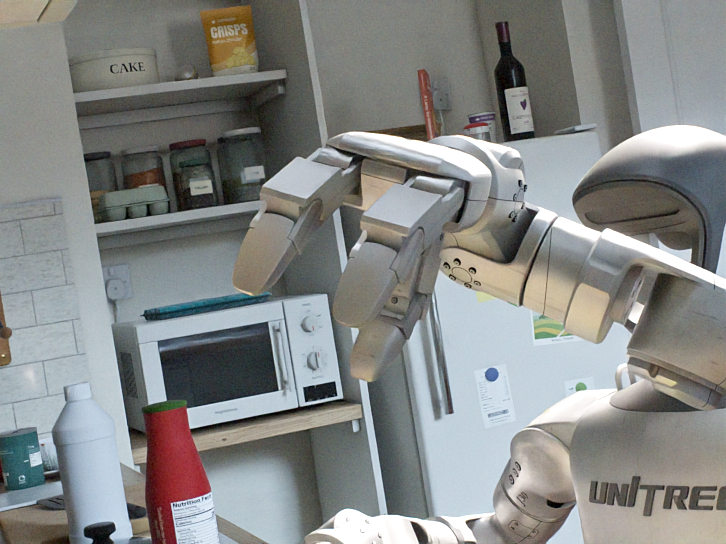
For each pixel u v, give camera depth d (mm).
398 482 3324
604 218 1046
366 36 3804
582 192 1033
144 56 3341
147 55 3351
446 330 3156
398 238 677
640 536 1026
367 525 1159
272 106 3564
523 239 843
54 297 3026
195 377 3214
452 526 1249
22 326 3002
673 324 824
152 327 3177
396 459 3312
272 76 3400
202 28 3654
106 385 3065
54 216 3031
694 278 823
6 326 2991
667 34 3399
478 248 846
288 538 3687
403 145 732
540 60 3615
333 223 3265
